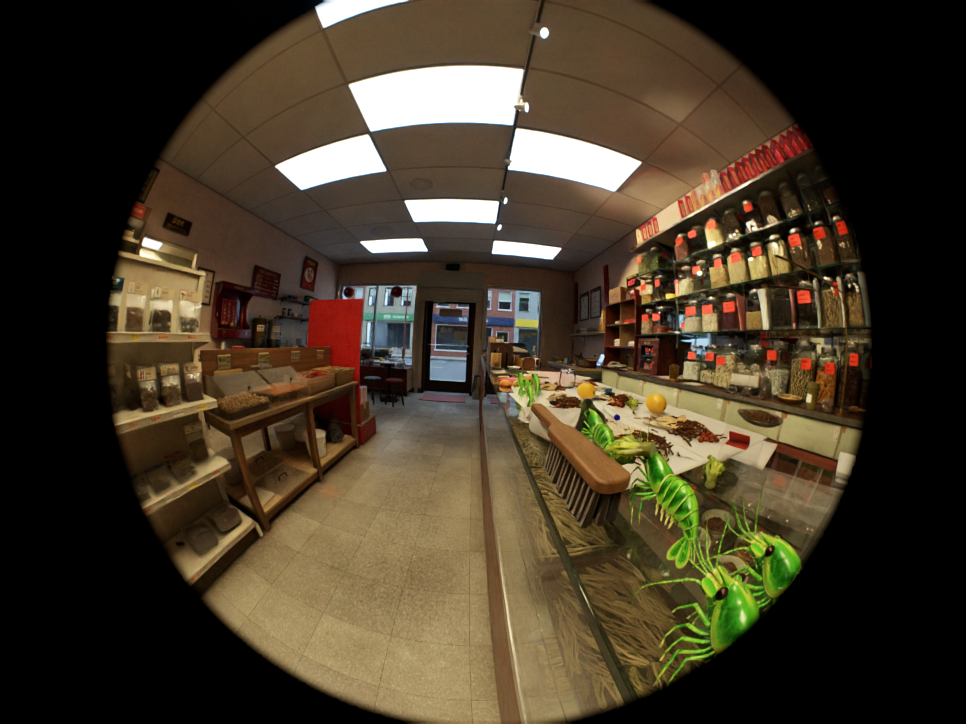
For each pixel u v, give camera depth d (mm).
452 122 1293
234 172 938
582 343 4657
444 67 724
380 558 813
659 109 751
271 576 364
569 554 281
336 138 1224
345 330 2123
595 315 4100
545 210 2694
